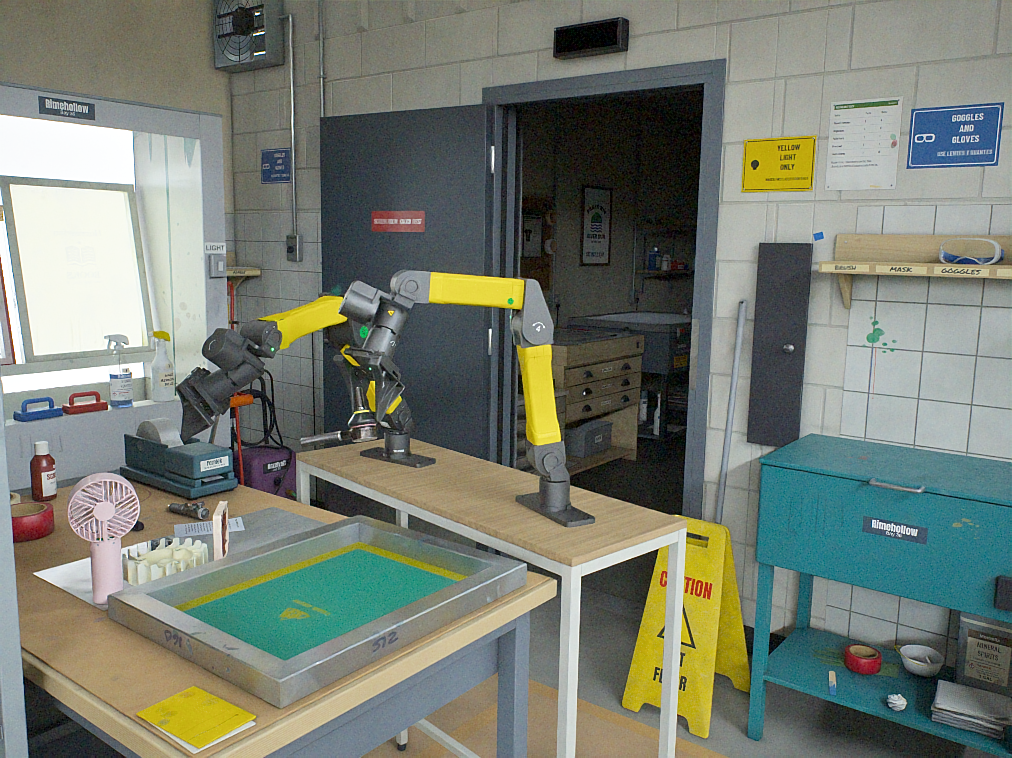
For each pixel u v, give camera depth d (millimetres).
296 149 4359
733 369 3010
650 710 2745
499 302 1611
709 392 3133
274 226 4527
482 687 2867
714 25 2972
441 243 3714
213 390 1680
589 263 6552
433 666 1282
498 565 1425
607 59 3234
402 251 3830
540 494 1713
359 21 3964
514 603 1382
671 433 6058
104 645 1200
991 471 2365
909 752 2541
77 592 1375
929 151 2606
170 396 3546
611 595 3641
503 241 3681
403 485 1895
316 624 1276
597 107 6439
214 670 1123
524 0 3433
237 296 4789
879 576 2300
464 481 1937
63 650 1183
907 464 2426
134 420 3408
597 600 3581
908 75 2619
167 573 1366
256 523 1726
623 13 3174
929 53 2578
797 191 2860
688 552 2710
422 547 1530
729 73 2957
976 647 2467
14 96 2934
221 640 1139
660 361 5815
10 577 1053
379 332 1548
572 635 1496
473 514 1701
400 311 1571
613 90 3223
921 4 2577
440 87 3742
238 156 4652
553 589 1472
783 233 2903
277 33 4299
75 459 3236
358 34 4007
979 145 2524
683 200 7727
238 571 1419
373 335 1548
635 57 3164
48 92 3021
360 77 4032
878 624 2850
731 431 3017
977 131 2523
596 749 2525
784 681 2514
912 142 2632
